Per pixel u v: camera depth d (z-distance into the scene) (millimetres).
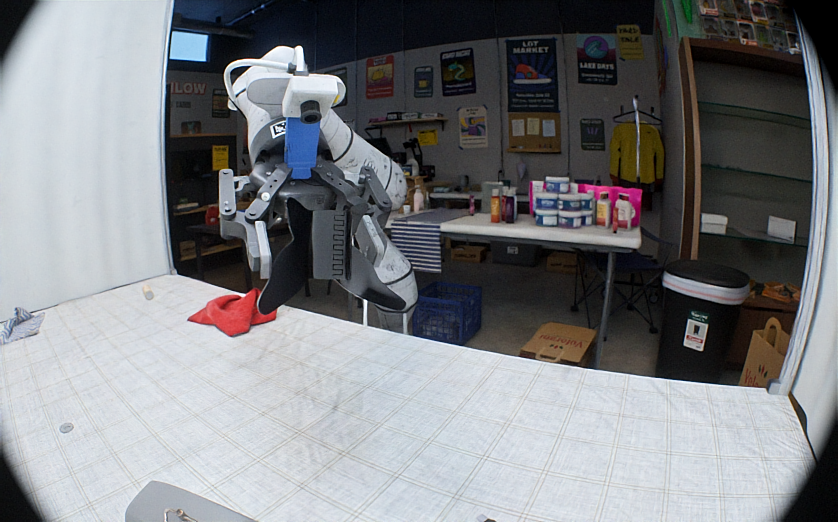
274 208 314
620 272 2374
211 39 6029
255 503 296
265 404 465
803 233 1618
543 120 4289
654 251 3937
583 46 3844
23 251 679
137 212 1000
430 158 5126
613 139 3442
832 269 289
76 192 807
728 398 390
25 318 624
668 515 243
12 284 648
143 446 345
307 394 494
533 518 279
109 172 897
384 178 676
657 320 2545
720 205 1937
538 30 4057
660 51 2833
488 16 4308
